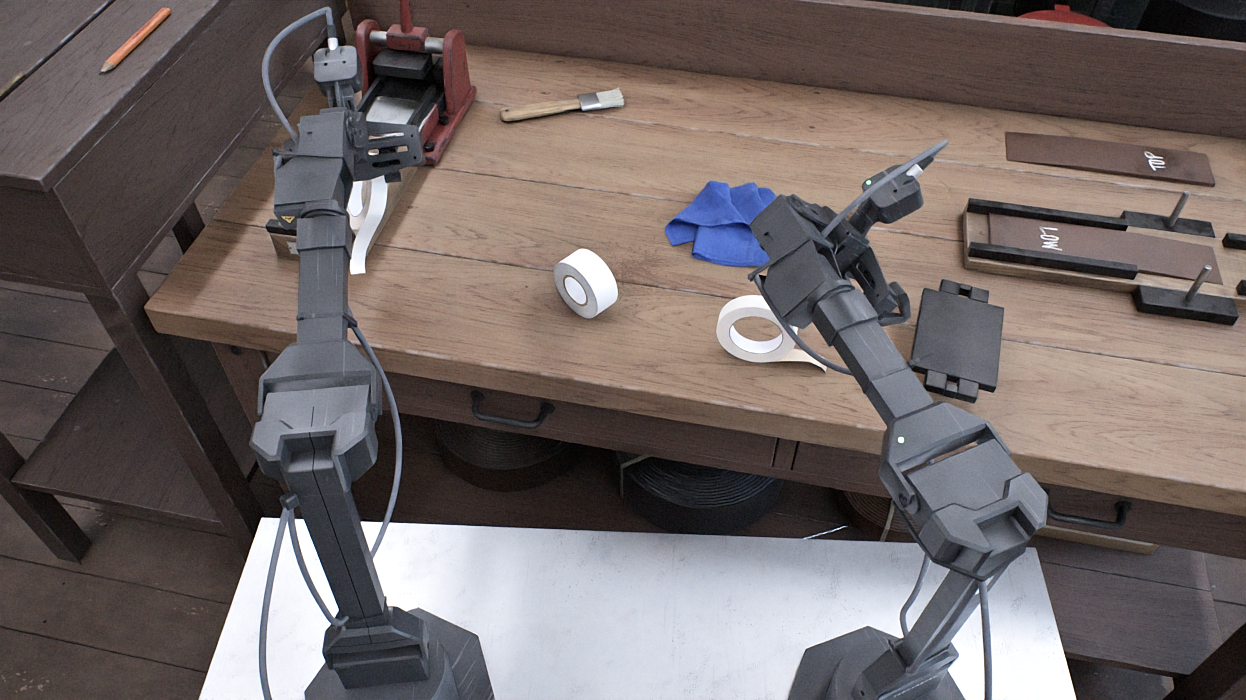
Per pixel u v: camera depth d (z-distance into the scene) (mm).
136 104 1193
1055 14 2602
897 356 836
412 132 1063
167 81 1244
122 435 1787
